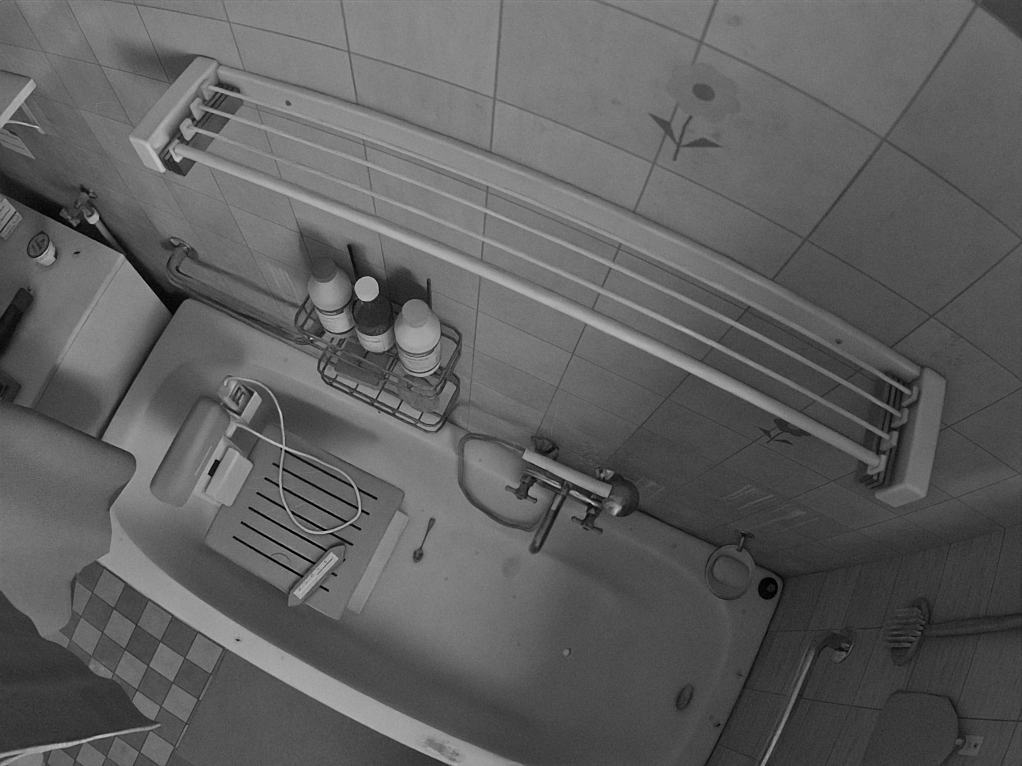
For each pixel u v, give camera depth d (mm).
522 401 1258
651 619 1796
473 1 473
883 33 312
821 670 1097
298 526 1542
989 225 379
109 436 1605
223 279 1459
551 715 1763
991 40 257
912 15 285
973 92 299
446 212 791
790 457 915
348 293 1000
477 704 1761
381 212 863
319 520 1547
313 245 1060
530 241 763
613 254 706
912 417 558
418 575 1912
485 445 1599
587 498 1369
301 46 613
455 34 516
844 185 448
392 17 526
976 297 448
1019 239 366
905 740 685
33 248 1373
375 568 1885
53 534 1140
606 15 428
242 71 689
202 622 1460
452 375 1312
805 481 960
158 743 1833
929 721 660
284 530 1539
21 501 1030
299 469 1586
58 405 1419
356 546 1528
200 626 1456
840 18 323
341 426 1852
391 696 1514
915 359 570
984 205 368
